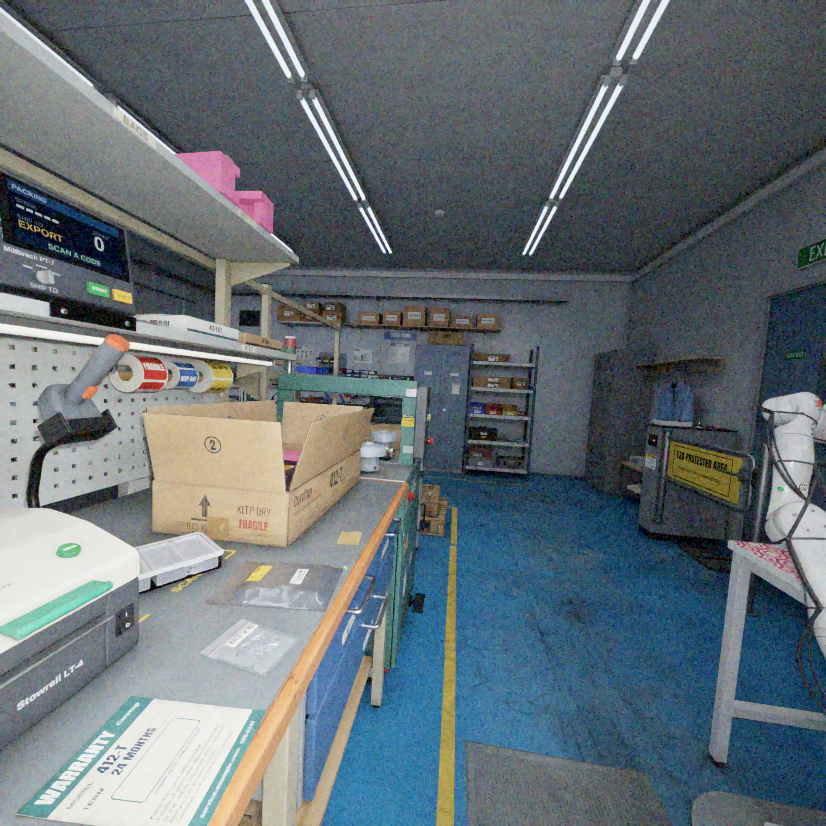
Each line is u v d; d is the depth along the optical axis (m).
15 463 0.726
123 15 1.806
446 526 3.083
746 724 1.334
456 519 3.261
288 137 2.646
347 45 1.898
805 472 0.817
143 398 1.094
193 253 1.202
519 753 1.175
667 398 3.757
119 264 0.661
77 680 0.375
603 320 5.080
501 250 4.535
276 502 0.726
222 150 2.843
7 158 0.706
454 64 1.973
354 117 2.409
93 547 0.414
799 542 0.730
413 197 3.385
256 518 0.734
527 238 4.038
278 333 5.711
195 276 5.362
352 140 2.639
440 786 1.068
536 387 5.254
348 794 1.033
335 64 2.015
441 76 2.054
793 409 0.876
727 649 1.151
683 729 1.299
